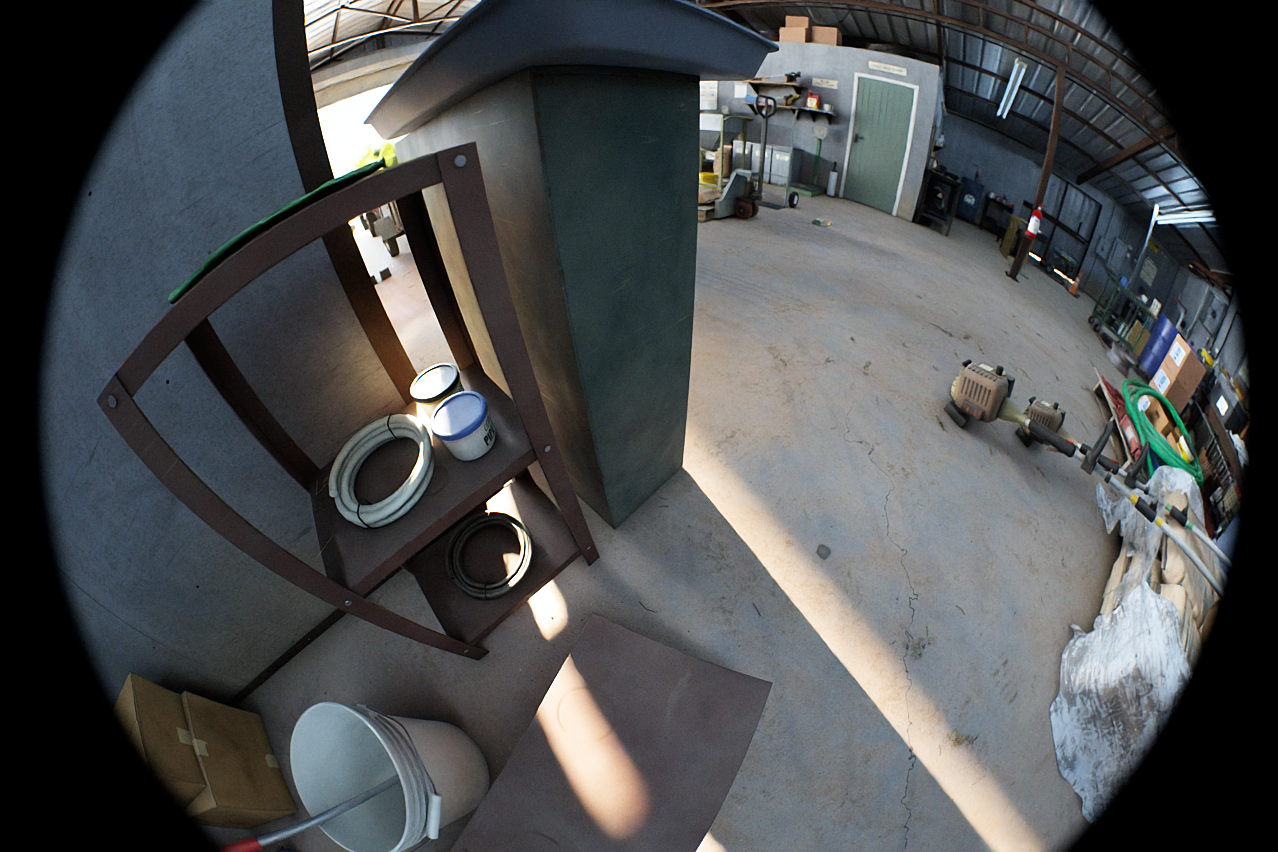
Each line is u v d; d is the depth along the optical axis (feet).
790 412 4.112
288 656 1.879
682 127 1.407
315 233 0.596
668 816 0.985
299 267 1.260
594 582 2.836
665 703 1.430
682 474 3.584
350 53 9.761
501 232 1.576
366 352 1.847
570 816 0.978
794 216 10.431
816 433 3.864
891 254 8.391
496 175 1.311
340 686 1.893
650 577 2.856
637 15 0.639
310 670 1.906
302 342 1.463
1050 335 5.812
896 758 1.455
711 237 8.494
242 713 1.065
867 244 8.822
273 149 0.784
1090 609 1.484
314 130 0.907
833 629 2.377
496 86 0.942
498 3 0.486
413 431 1.709
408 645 2.323
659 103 1.234
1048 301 7.803
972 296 6.863
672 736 1.302
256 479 1.438
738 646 2.392
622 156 1.291
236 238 0.511
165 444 0.366
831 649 2.262
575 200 1.266
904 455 3.543
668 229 1.750
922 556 2.677
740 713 1.359
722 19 0.767
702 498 3.378
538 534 2.752
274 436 1.302
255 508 1.467
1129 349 5.065
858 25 8.928
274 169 0.854
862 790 1.342
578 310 1.601
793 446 3.754
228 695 1.137
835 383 4.449
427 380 1.776
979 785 0.905
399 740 1.104
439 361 5.196
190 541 0.982
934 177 10.516
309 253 1.272
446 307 1.889
